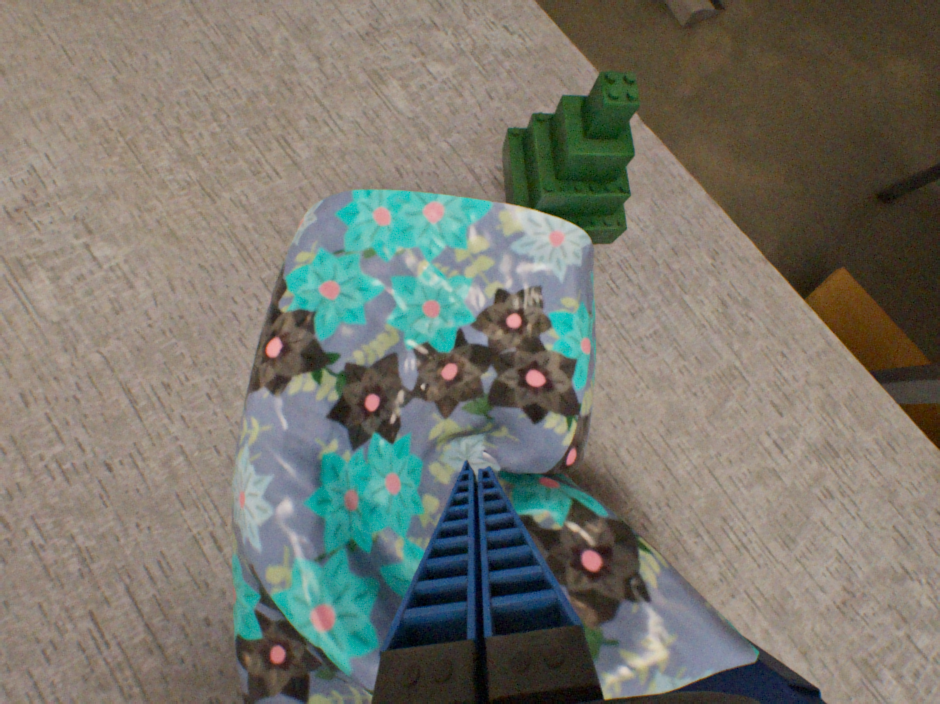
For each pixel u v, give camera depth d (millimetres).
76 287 246
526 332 203
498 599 94
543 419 180
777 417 285
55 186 257
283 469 170
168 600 218
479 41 322
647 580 156
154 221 260
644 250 300
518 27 330
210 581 222
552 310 203
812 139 1285
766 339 297
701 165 1209
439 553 120
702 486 268
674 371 283
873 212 1253
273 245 266
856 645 259
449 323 218
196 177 270
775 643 253
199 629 217
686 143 1219
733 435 278
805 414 288
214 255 260
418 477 192
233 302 255
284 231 269
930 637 266
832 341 304
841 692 251
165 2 294
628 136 166
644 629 152
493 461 166
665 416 275
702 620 152
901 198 1279
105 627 212
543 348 198
